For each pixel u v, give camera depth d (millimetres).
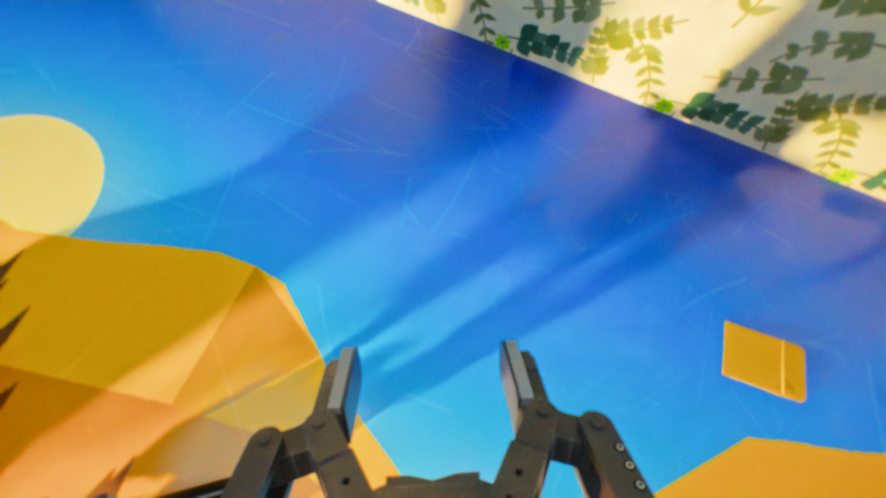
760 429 497
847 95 560
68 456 431
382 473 447
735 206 632
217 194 572
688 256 589
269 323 504
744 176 658
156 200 561
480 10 692
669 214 616
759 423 499
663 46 612
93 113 612
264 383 475
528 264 564
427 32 739
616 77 685
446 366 499
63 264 514
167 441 443
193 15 712
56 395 454
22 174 561
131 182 569
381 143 630
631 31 614
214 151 600
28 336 476
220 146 605
